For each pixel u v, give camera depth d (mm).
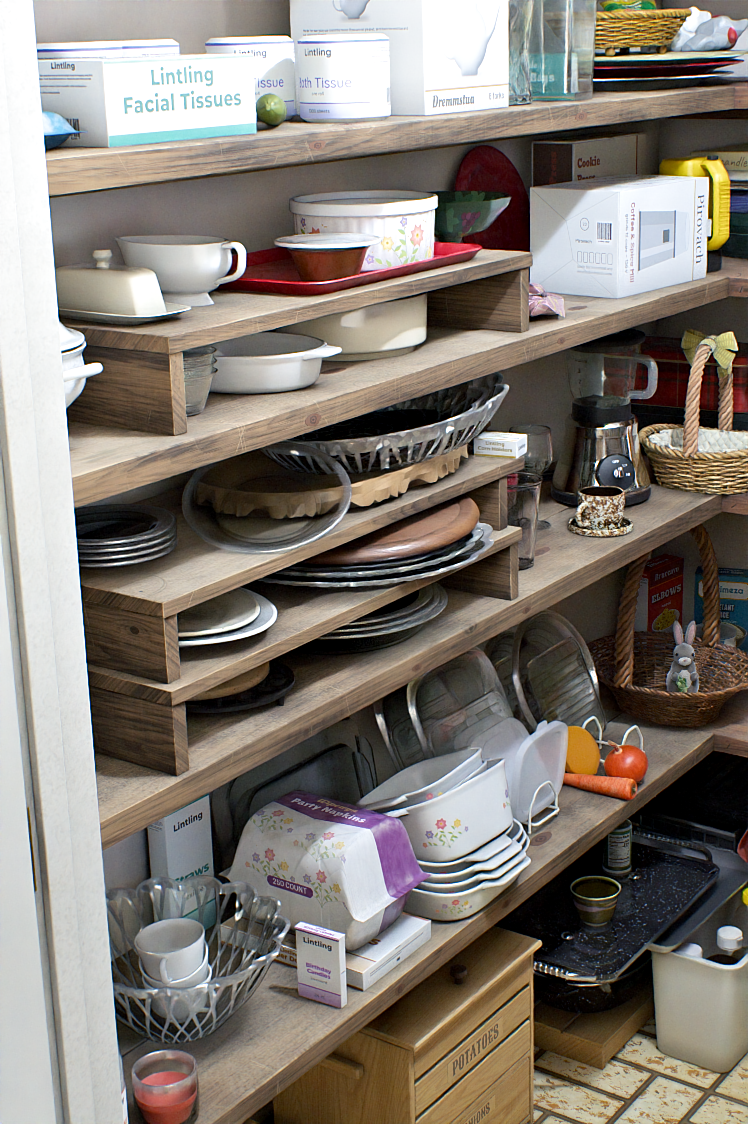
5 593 1520
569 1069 3082
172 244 2101
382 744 2949
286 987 2374
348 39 2072
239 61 1897
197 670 1971
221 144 1838
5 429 1536
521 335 2432
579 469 2959
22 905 1596
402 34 2197
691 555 3642
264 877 2422
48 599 1608
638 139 3141
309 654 2315
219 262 2013
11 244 1506
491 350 2344
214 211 2398
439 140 2167
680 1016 3066
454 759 2691
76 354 1795
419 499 2285
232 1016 2308
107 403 1931
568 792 2949
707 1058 3058
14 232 1507
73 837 1700
